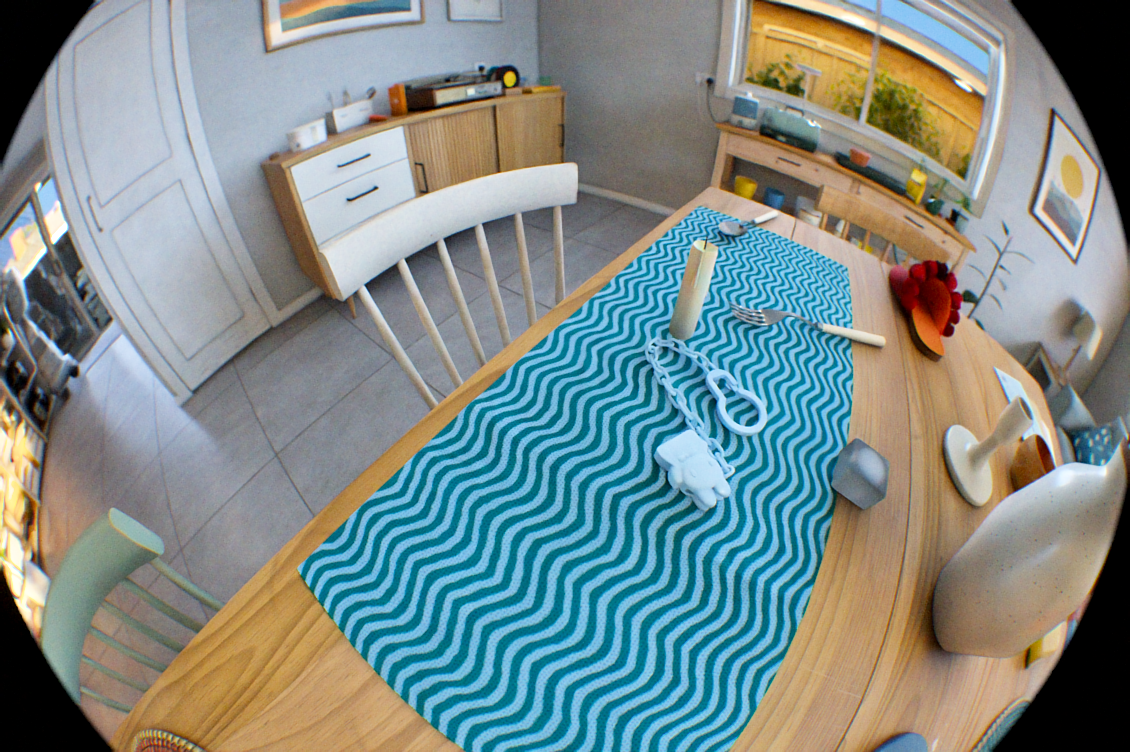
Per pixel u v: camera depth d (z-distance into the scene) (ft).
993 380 0.813
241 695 0.291
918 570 0.438
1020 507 0.206
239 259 3.856
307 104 3.510
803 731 0.281
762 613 0.472
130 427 3.247
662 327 0.994
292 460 3.268
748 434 0.731
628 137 6.655
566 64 6.143
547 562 0.573
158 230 2.523
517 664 0.444
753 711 0.342
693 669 0.421
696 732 0.335
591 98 6.463
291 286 4.884
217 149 2.760
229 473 3.047
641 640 0.469
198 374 3.880
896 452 0.668
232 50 2.009
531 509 0.644
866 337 0.938
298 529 2.739
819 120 4.030
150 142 1.791
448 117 4.417
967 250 2.704
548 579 0.551
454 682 0.415
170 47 1.155
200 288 3.482
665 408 0.801
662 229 1.450
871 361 0.905
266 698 0.310
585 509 0.640
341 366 4.255
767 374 0.869
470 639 0.472
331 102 3.497
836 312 1.076
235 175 3.210
